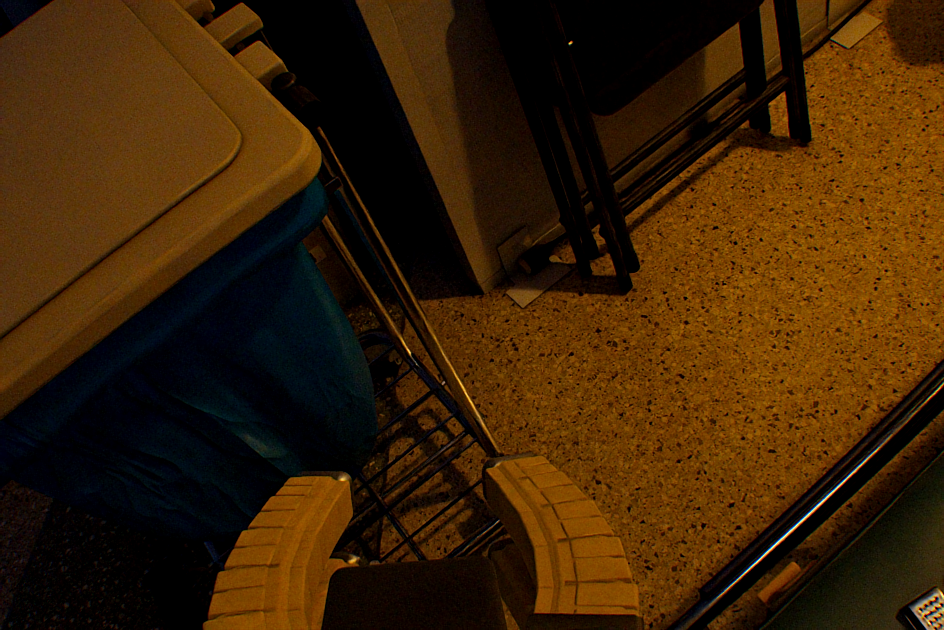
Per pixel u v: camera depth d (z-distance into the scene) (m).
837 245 1.473
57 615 1.471
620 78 1.255
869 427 1.286
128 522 0.846
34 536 1.578
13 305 0.591
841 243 1.473
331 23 2.217
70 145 0.679
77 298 0.585
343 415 0.957
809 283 1.448
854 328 1.381
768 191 1.573
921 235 1.439
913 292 1.386
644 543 1.284
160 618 1.418
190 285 0.631
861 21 1.744
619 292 1.538
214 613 0.192
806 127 1.568
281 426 0.910
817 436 1.301
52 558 1.540
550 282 1.584
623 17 1.197
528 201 1.521
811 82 1.690
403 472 1.454
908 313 1.369
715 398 1.381
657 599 1.234
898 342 1.347
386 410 1.530
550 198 1.554
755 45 1.476
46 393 0.608
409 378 1.554
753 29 1.450
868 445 0.750
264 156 0.612
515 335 1.545
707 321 1.460
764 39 1.651
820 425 1.309
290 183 0.608
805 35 1.727
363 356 0.934
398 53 1.144
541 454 1.408
